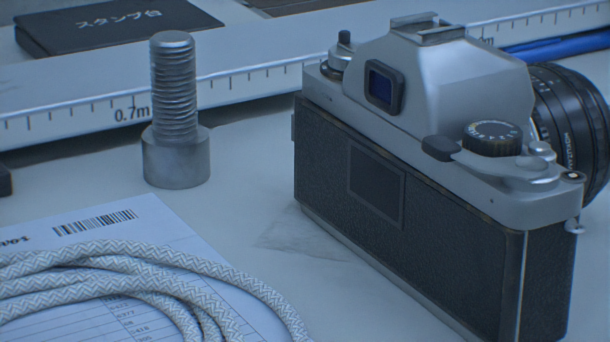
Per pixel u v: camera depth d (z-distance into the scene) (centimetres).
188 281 49.9
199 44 65.3
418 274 48.0
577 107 50.3
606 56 73.1
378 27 68.0
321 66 52.4
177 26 72.1
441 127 45.8
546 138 49.2
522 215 42.3
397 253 48.9
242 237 53.2
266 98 66.9
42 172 58.6
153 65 55.6
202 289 47.0
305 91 52.8
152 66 55.7
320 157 52.4
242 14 79.2
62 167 59.1
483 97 46.6
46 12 74.0
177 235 53.3
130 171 58.8
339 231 52.5
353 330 46.9
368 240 50.6
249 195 56.7
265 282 49.9
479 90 46.5
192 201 56.1
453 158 43.8
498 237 43.2
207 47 64.9
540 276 43.7
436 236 46.4
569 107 50.2
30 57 72.0
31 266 49.5
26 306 47.2
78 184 57.5
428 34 46.5
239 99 62.9
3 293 48.2
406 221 47.9
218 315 45.8
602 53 73.6
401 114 47.1
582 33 76.7
